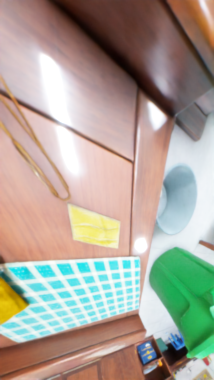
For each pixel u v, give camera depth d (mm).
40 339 382
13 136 134
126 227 263
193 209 467
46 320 332
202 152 511
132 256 324
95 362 1489
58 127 143
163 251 809
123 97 149
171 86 142
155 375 1797
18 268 218
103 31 113
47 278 253
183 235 792
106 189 203
